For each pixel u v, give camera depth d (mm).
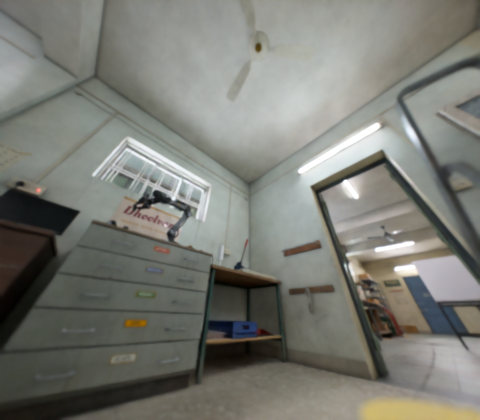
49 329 709
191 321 1118
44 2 1425
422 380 1234
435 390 1060
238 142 2902
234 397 883
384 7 1608
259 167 3374
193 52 1922
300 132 2714
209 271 1382
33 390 626
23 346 650
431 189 1417
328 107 2382
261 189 3353
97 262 911
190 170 2639
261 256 2539
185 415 712
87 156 1672
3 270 736
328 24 1711
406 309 6906
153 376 874
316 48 1865
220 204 2795
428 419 251
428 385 1142
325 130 2673
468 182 1250
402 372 1412
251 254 2725
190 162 2722
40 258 941
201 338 1185
